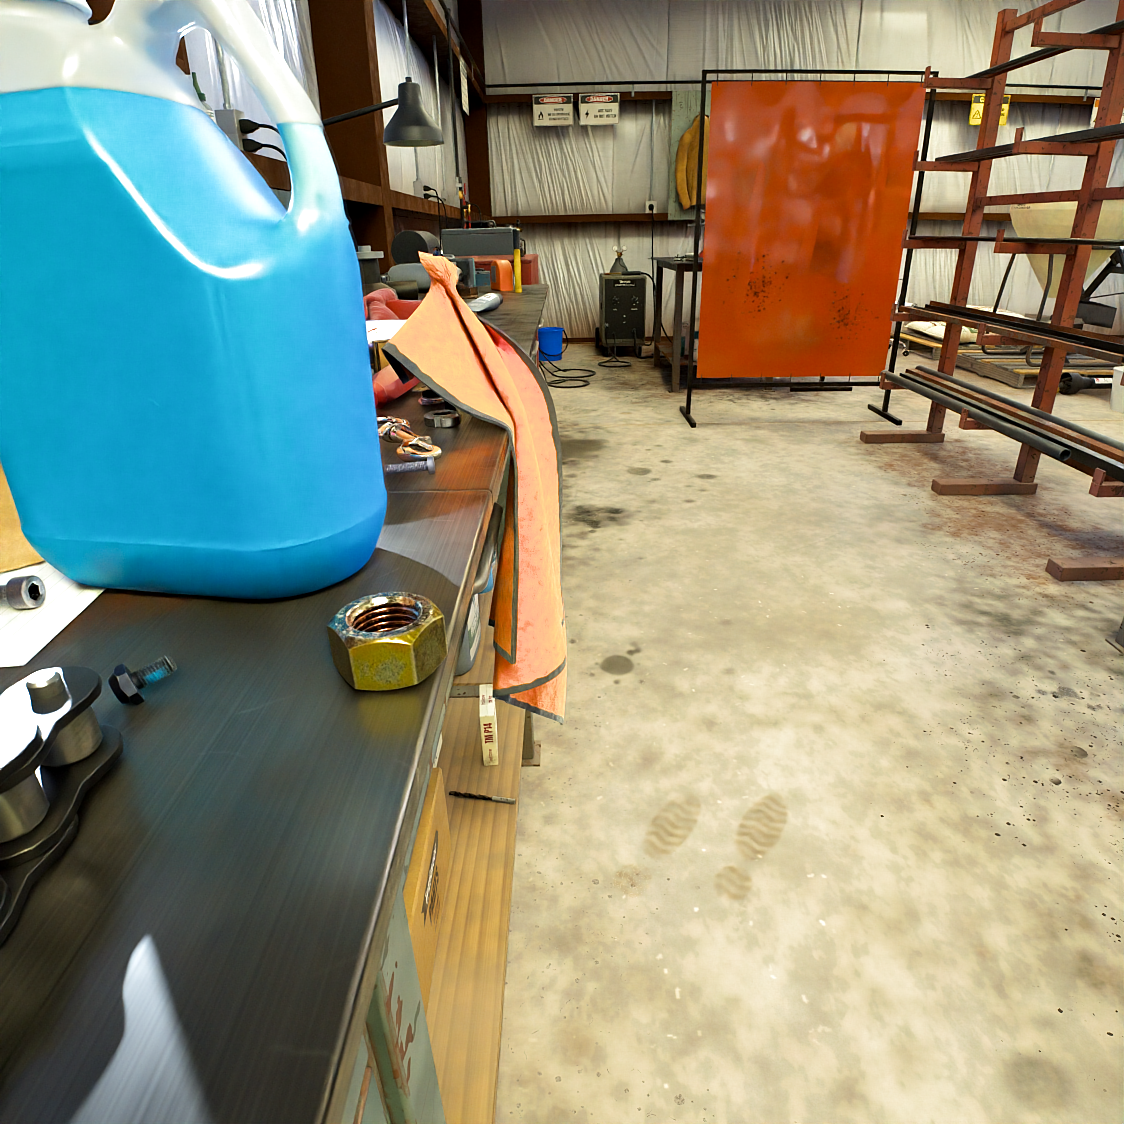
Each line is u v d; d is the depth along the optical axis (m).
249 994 0.127
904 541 2.527
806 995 1.023
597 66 6.256
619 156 6.570
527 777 1.466
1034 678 1.737
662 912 1.163
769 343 4.050
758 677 1.776
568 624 2.039
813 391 4.914
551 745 1.557
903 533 2.593
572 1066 0.941
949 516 2.739
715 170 3.669
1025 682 1.723
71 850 0.159
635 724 1.618
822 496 2.969
